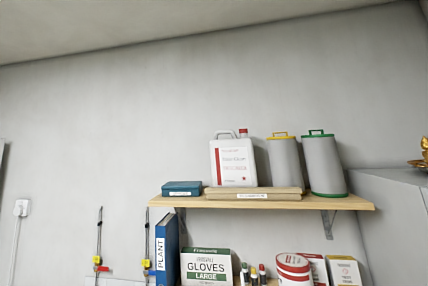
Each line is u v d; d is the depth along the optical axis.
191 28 1.267
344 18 1.147
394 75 1.026
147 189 1.163
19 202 1.293
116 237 1.138
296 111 1.087
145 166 1.197
